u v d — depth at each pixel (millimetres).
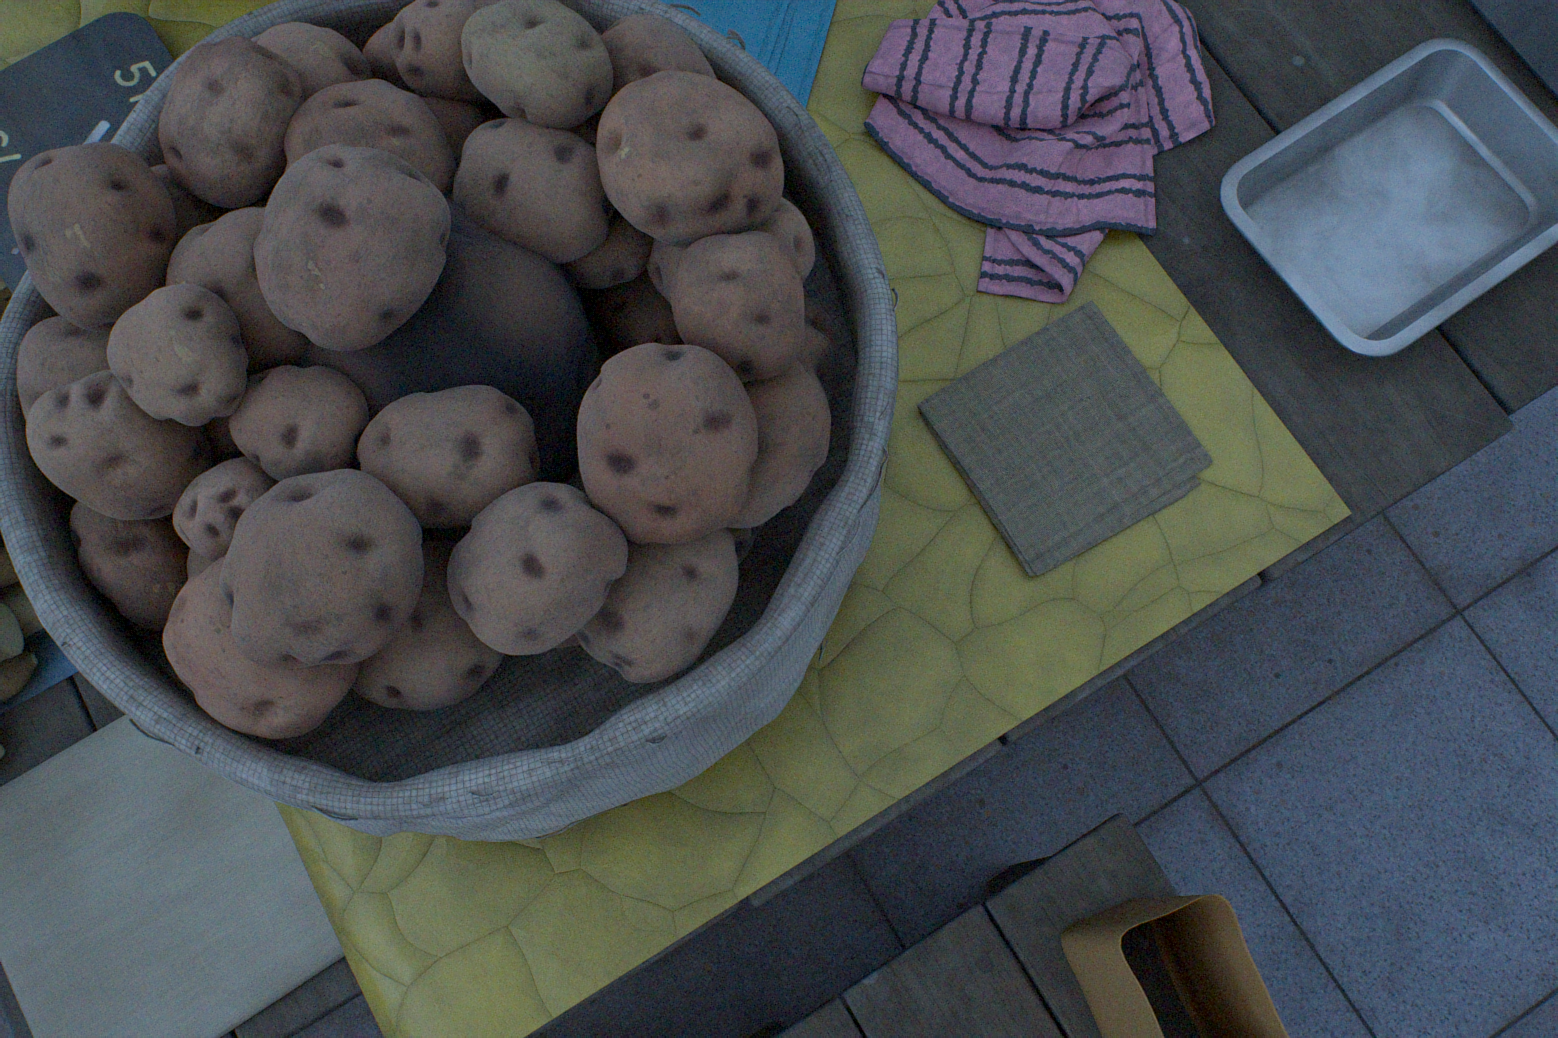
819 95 906
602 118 545
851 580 754
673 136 526
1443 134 899
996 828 1545
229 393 513
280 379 524
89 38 901
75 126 881
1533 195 881
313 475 500
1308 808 1553
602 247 580
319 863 757
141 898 1081
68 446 514
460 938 744
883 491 823
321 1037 1476
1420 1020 1484
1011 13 896
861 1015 1016
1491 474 1675
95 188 526
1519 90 865
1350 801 1555
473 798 529
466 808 532
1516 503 1664
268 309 528
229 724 535
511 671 610
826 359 607
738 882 753
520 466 521
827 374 613
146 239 539
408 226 489
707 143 526
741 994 1491
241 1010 1056
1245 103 908
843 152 894
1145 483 820
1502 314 862
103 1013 1053
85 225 524
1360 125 891
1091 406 835
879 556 810
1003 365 843
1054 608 800
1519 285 868
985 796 1556
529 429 529
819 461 559
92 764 1108
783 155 650
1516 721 1583
